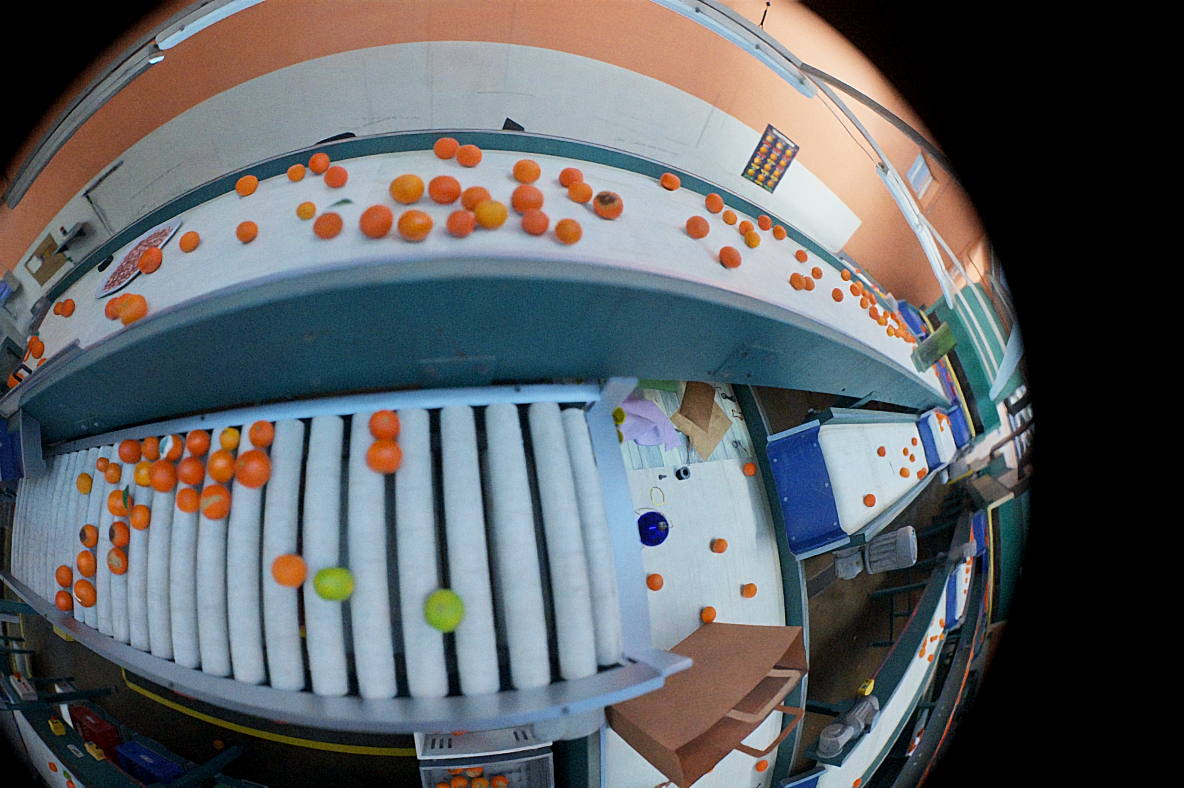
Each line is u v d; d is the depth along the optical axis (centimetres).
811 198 147.1
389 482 62.5
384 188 50.6
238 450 48.1
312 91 105.2
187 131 88.5
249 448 47.8
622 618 47.1
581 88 122.1
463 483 48.1
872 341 58.0
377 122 142.5
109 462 43.7
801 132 86.5
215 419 48.1
